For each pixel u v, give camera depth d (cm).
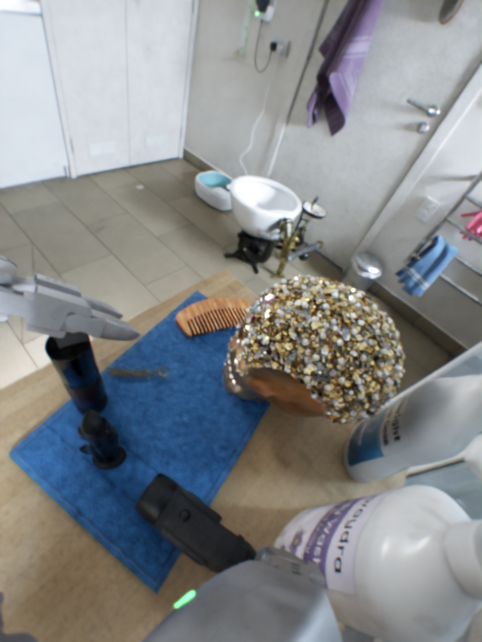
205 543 21.7
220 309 42.8
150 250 166.2
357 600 14.3
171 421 31.8
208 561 21.6
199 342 39.3
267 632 5.5
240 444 32.1
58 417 29.1
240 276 171.1
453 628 12.1
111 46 158.0
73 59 149.4
